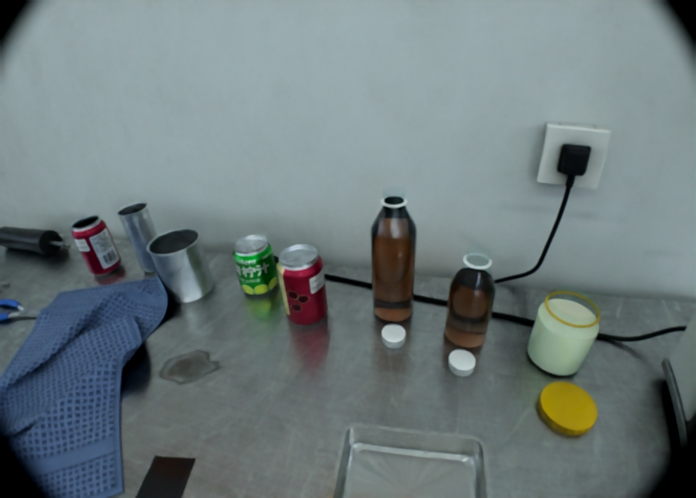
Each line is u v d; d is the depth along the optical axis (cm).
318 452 36.1
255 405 41.5
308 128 58.9
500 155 52.7
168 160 70.5
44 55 65.1
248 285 57.5
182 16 54.2
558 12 41.0
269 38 52.8
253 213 71.5
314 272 47.7
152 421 39.7
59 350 48.6
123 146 71.9
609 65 42.2
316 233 69.8
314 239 70.7
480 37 45.3
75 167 79.5
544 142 47.4
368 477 33.4
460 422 38.0
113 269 67.5
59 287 64.5
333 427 38.6
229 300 58.9
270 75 55.9
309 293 48.6
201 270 58.9
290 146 61.5
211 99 60.8
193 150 67.5
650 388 38.3
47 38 62.7
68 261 72.9
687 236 49.9
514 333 48.7
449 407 39.7
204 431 38.6
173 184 73.4
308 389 43.1
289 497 32.1
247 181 67.9
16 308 58.1
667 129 43.6
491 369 43.8
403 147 56.2
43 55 65.2
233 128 62.7
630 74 41.9
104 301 55.5
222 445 37.1
